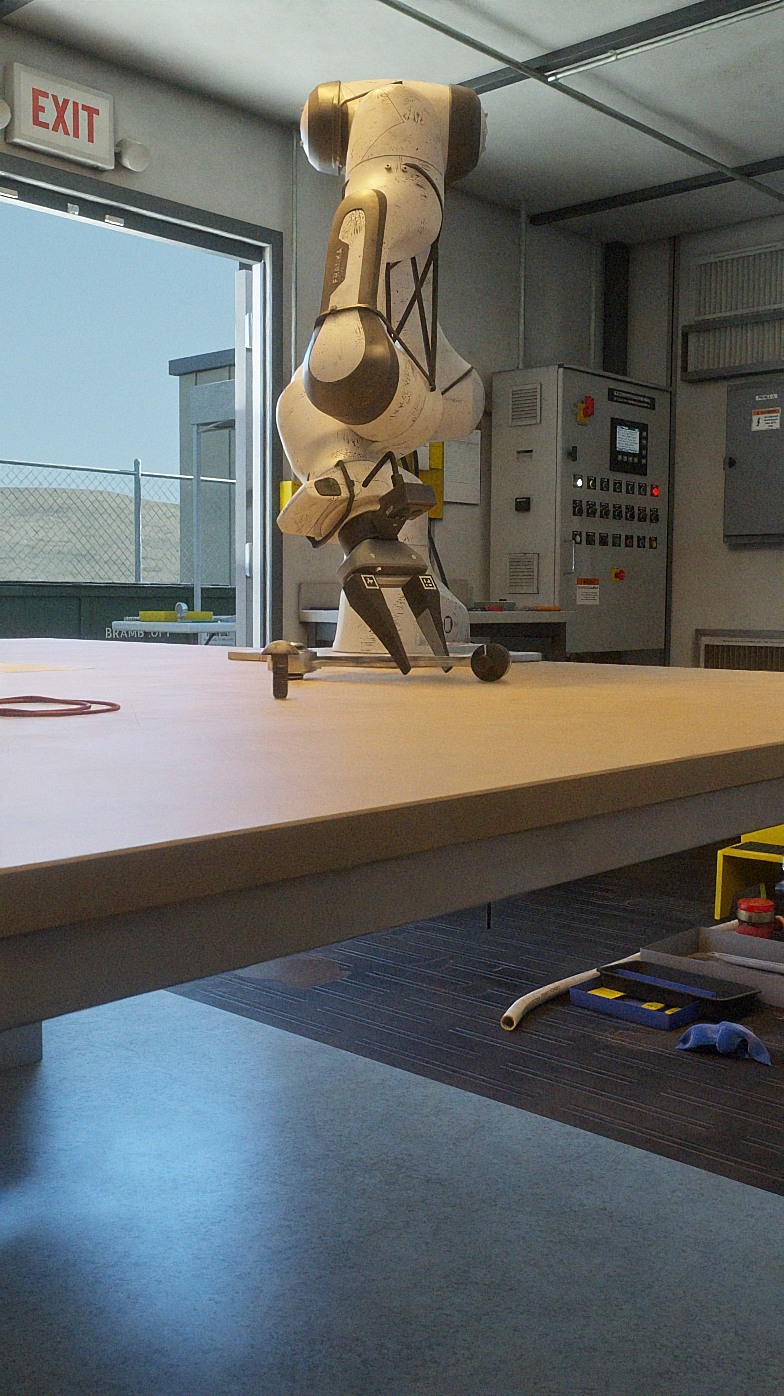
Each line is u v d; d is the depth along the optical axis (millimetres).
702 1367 1190
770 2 3337
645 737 795
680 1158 2173
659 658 5636
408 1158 1629
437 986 3128
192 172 3977
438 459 4829
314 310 4381
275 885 495
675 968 3134
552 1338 1234
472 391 1690
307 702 1041
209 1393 1145
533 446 4915
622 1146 1670
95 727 830
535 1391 1152
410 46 3619
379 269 1337
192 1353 1205
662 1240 1425
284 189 4252
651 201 5007
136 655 1851
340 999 3021
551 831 626
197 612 6369
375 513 1376
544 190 4883
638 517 5242
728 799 755
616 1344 1225
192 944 467
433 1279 1340
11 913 401
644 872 4458
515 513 4988
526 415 4922
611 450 5062
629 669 1577
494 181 4782
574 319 5469
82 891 420
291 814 502
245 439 4344
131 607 8401
